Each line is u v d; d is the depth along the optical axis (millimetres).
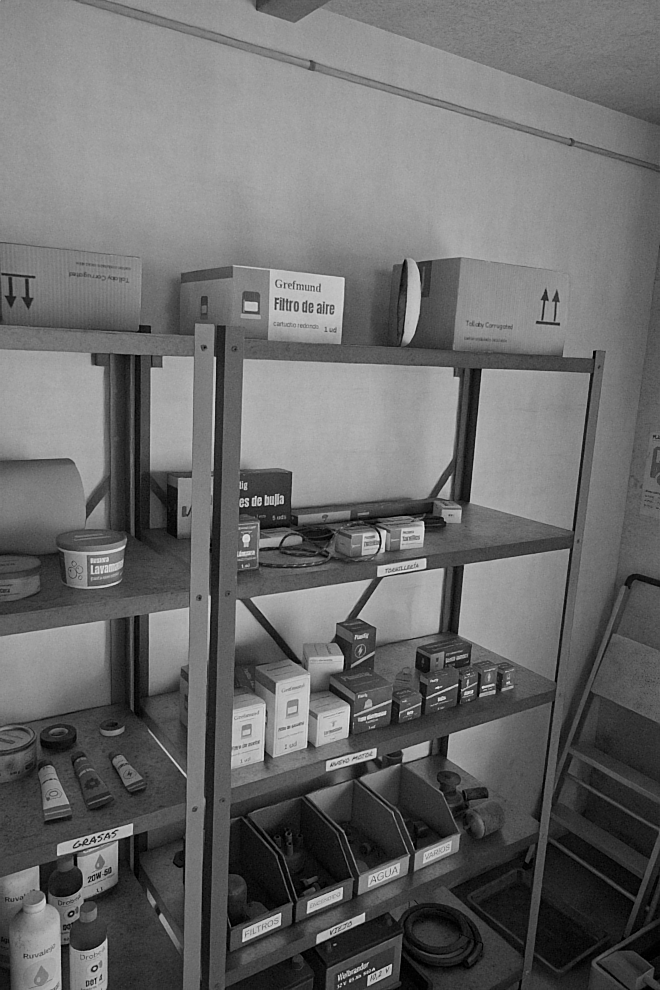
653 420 2598
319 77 1744
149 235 1598
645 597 2667
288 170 1745
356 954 1914
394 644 2182
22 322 1232
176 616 1803
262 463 1854
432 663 1977
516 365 1643
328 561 1518
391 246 1943
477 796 2108
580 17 1693
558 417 2425
